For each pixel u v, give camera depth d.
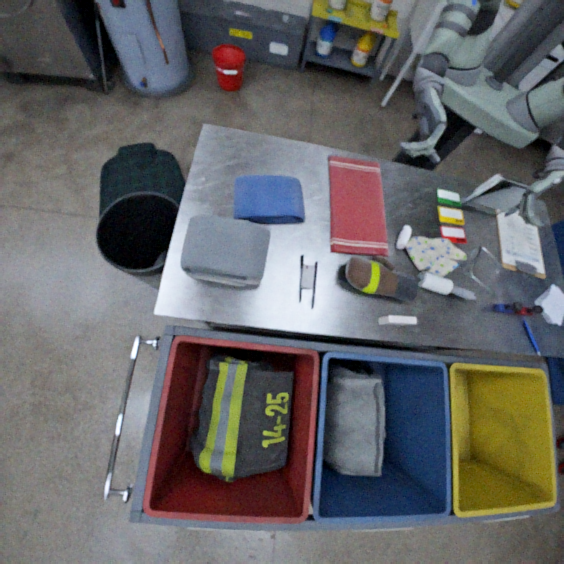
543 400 0.869
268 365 0.969
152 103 1.898
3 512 1.099
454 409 0.799
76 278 1.472
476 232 0.885
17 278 1.415
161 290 0.664
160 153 1.772
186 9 1.828
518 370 0.874
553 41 0.763
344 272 0.759
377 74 2.164
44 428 1.241
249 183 0.736
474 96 0.862
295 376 0.982
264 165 0.819
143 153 1.714
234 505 0.676
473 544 1.396
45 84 1.808
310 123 2.077
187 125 1.887
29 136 1.669
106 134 1.764
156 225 1.276
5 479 1.143
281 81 2.166
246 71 2.139
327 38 1.975
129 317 1.462
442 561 1.347
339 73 2.316
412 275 0.793
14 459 1.176
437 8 1.485
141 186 1.682
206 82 2.036
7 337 1.324
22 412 1.241
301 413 0.825
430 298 0.781
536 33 0.718
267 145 0.843
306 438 0.734
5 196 1.530
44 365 1.321
